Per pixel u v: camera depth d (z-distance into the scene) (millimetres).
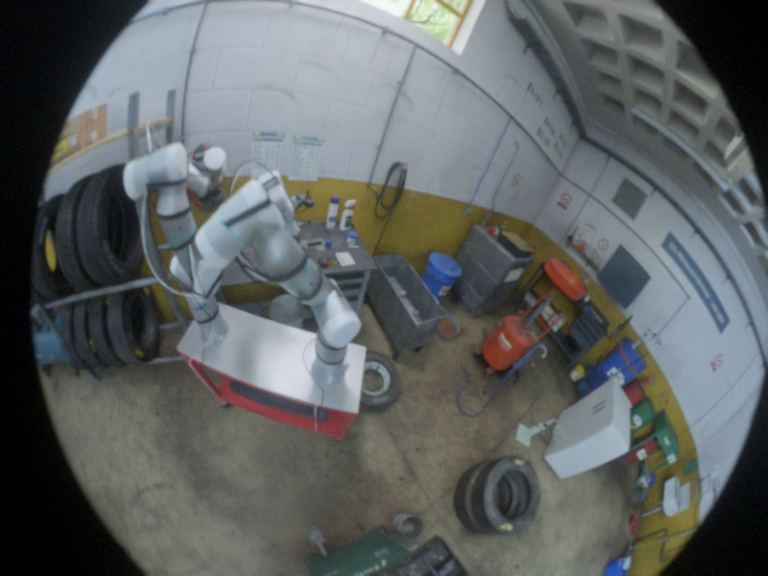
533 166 2393
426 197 1967
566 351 2821
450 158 1759
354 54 827
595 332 2352
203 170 527
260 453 996
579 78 1357
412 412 1636
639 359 1650
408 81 1099
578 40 746
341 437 1172
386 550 554
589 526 873
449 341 2373
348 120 1148
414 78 1095
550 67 1174
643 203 1743
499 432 1699
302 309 1329
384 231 2012
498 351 1989
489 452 1524
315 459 1127
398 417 1567
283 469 990
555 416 2003
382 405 1479
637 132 1306
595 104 1620
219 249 318
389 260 2145
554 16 637
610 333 2487
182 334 1233
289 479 959
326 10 514
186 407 910
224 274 890
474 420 1736
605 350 2365
